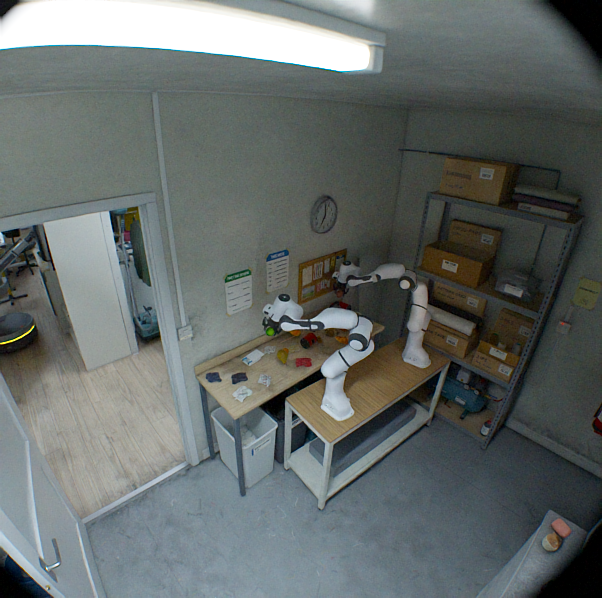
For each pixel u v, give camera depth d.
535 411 2.701
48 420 2.918
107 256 3.282
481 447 2.724
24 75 0.787
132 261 3.971
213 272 2.095
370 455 2.537
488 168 2.135
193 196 1.832
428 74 0.936
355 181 2.681
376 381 2.411
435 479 2.493
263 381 2.229
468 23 0.426
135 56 0.716
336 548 2.058
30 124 1.234
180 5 0.330
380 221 3.115
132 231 3.710
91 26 0.284
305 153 2.242
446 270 2.593
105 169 1.494
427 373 2.488
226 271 2.158
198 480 2.487
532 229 2.370
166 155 1.656
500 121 2.308
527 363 2.627
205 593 1.799
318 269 2.748
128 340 3.753
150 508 2.266
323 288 2.886
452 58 0.681
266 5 0.382
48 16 0.255
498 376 2.488
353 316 1.779
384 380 2.421
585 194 2.039
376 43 0.522
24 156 1.262
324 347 2.577
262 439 2.292
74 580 1.340
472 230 2.612
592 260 2.116
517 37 0.451
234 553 2.022
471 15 0.390
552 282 2.009
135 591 1.772
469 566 1.902
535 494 2.310
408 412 2.794
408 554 2.006
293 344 2.606
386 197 3.044
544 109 1.606
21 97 1.175
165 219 1.774
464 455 2.677
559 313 2.377
